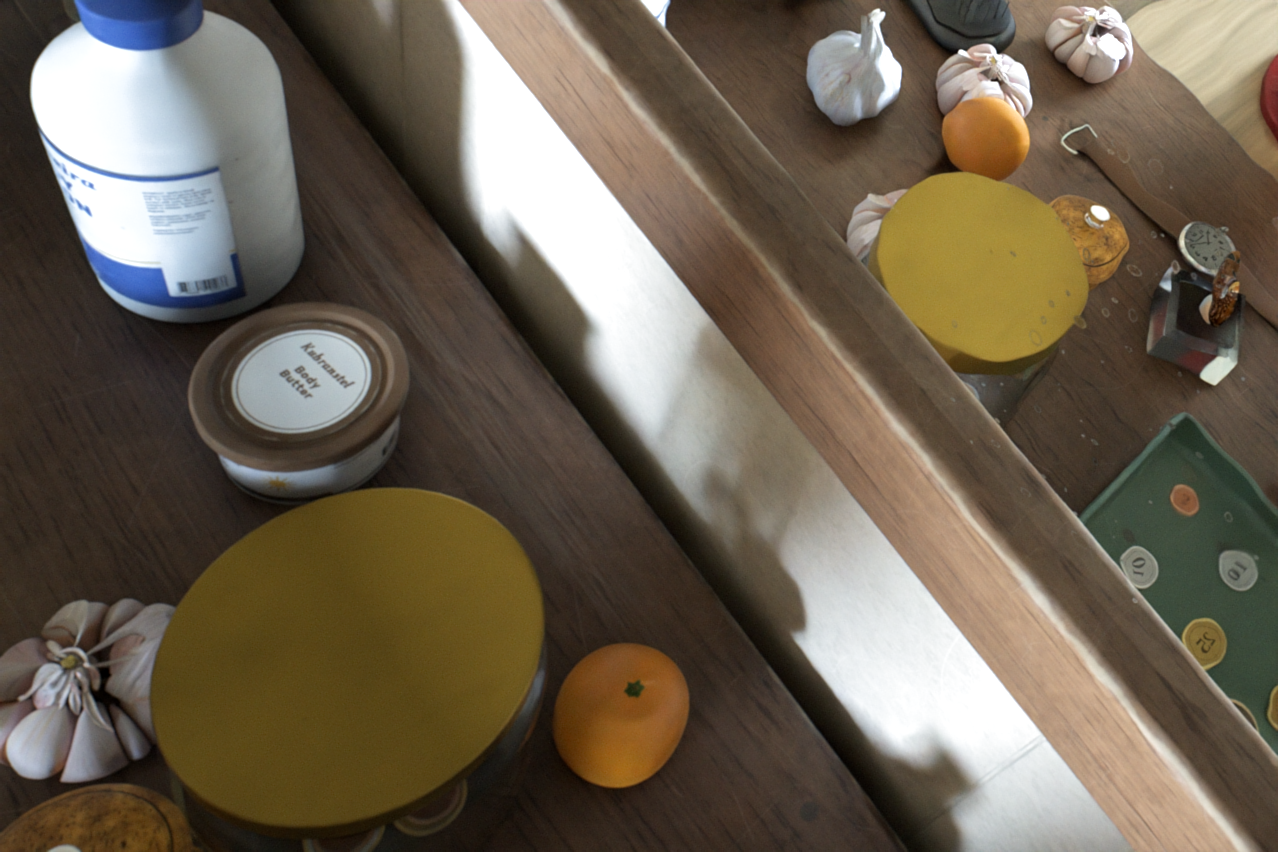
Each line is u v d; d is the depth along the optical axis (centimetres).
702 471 53.2
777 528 50.3
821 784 51.0
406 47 55.8
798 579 51.1
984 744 45.8
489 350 55.7
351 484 49.5
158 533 46.5
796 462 46.6
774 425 46.5
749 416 47.7
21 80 54.0
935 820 52.0
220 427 44.9
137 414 48.4
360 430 46.8
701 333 47.5
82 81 41.8
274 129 46.5
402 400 48.3
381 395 48.0
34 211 51.1
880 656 48.8
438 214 62.6
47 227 51.0
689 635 52.3
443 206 61.5
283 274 52.5
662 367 51.4
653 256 47.5
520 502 52.5
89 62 41.9
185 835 33.8
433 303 55.9
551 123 48.7
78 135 41.9
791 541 49.9
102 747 40.4
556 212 52.1
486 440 53.4
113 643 42.1
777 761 50.8
